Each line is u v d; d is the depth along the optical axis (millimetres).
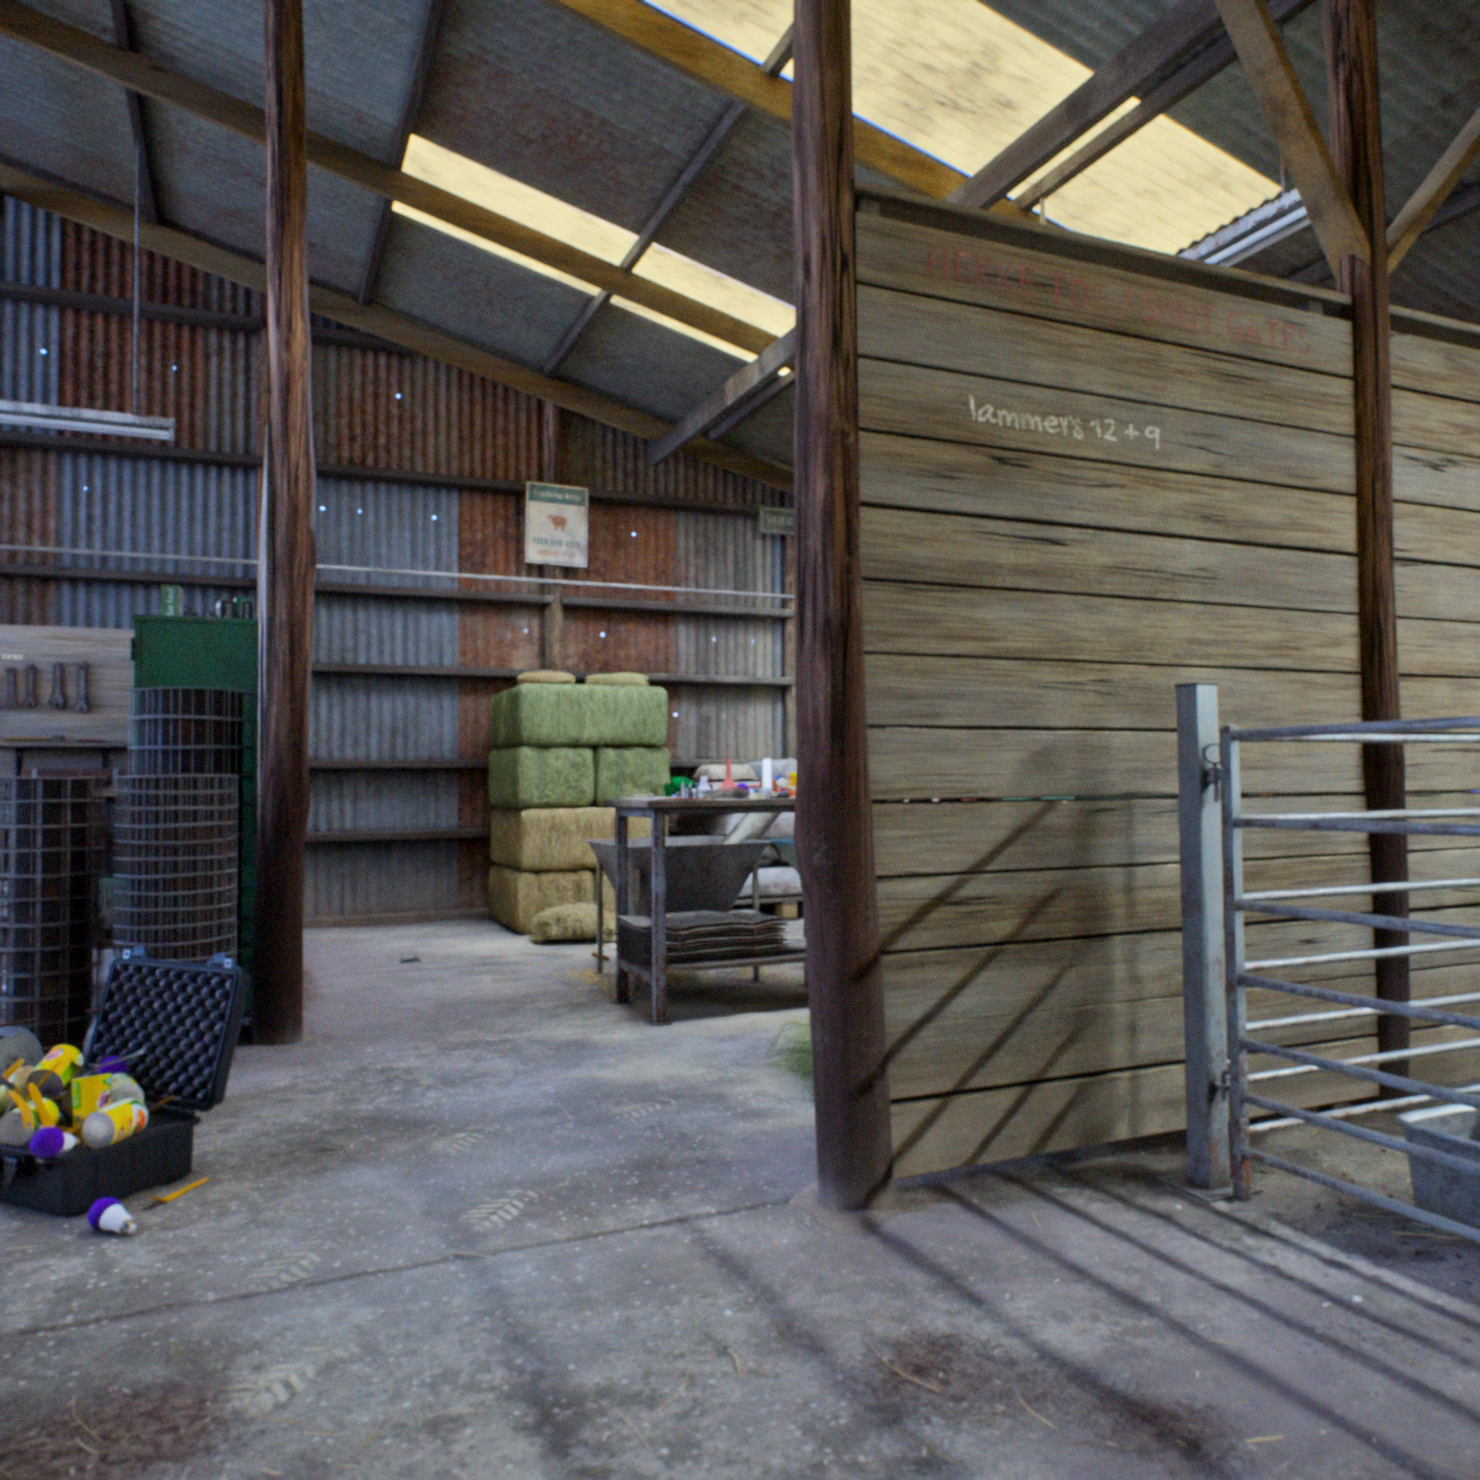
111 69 5066
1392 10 3604
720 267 5961
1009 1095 2448
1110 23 3902
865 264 2383
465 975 5149
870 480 2367
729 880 4912
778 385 7011
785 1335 1769
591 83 4760
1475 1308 1837
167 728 3814
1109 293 2649
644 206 5562
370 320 7138
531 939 6326
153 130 5853
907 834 2370
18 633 6342
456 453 7534
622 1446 1477
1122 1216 2237
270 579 3887
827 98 2363
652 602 7889
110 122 5856
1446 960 3030
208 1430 1521
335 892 7132
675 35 4215
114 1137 2338
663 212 5441
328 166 5423
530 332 7183
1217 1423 1516
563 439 7851
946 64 4254
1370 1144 2661
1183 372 2732
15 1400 1598
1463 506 3131
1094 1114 2538
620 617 7961
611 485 7960
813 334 2348
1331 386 2938
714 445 8058
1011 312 2543
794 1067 3233
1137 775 2626
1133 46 3635
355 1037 3899
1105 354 2637
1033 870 2590
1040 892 2502
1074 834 2546
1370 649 2926
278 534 3878
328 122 5426
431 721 7402
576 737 6631
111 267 6770
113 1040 2765
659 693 6846
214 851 3444
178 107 5189
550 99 4922
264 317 6974
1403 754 2912
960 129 4568
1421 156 4183
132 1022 2755
